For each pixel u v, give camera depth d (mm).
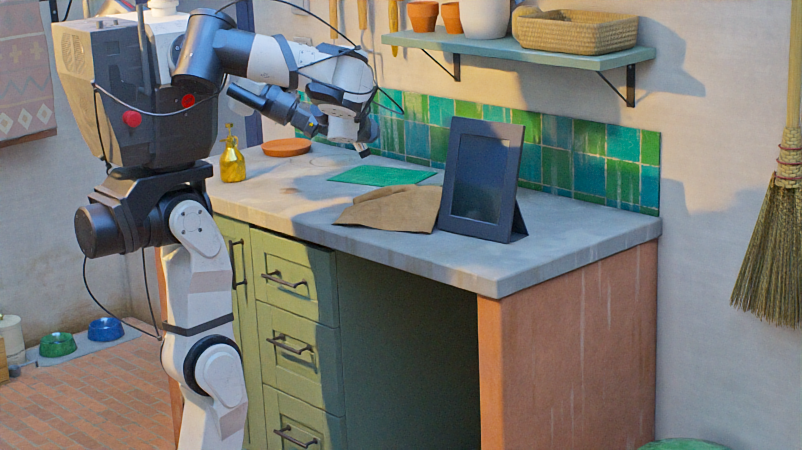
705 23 2689
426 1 3204
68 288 4725
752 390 2816
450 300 3295
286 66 2422
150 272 4737
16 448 3866
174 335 2819
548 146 3092
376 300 3111
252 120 4034
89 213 2593
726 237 2775
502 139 2757
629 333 2903
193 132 2611
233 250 3293
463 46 2960
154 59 2498
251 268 3238
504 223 2749
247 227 3208
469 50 2949
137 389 4255
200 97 2587
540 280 2629
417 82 3402
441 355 3311
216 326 2803
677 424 3001
